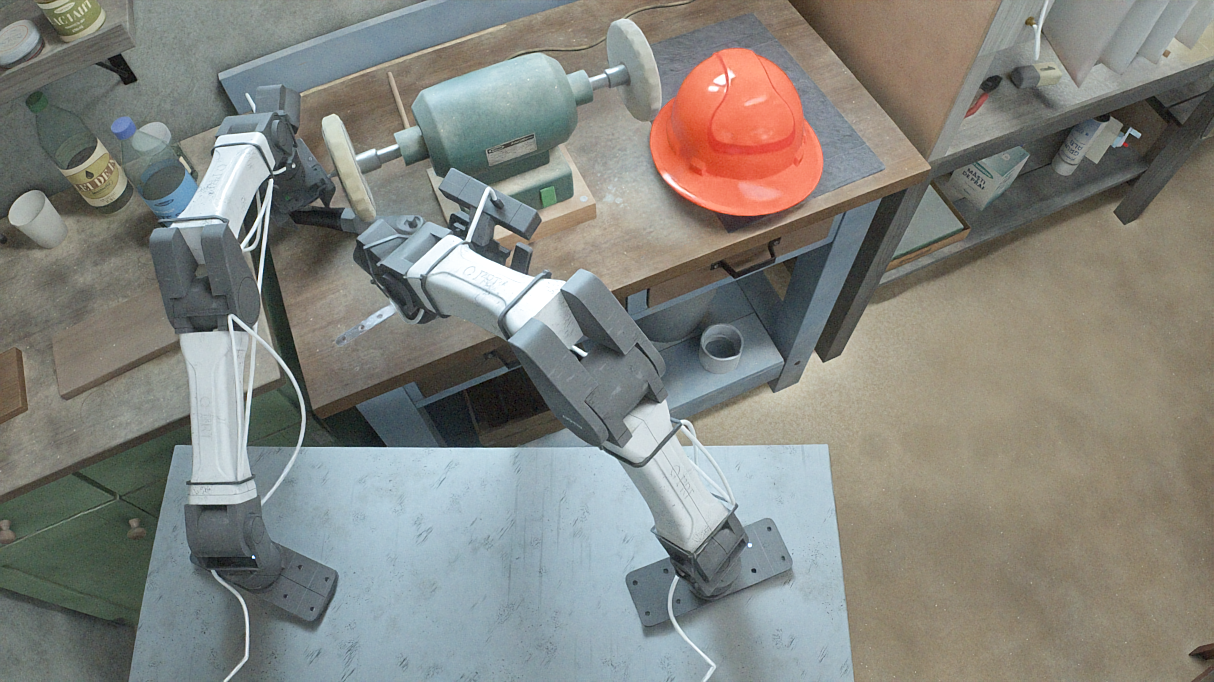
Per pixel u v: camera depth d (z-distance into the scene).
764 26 1.412
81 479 1.115
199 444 0.815
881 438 1.991
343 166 0.945
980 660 1.727
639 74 1.043
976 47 1.083
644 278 1.158
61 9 0.868
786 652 0.888
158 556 0.938
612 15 1.432
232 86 1.270
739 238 1.189
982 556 1.842
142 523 1.308
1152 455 1.955
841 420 2.016
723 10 1.439
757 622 0.905
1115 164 2.176
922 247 1.995
